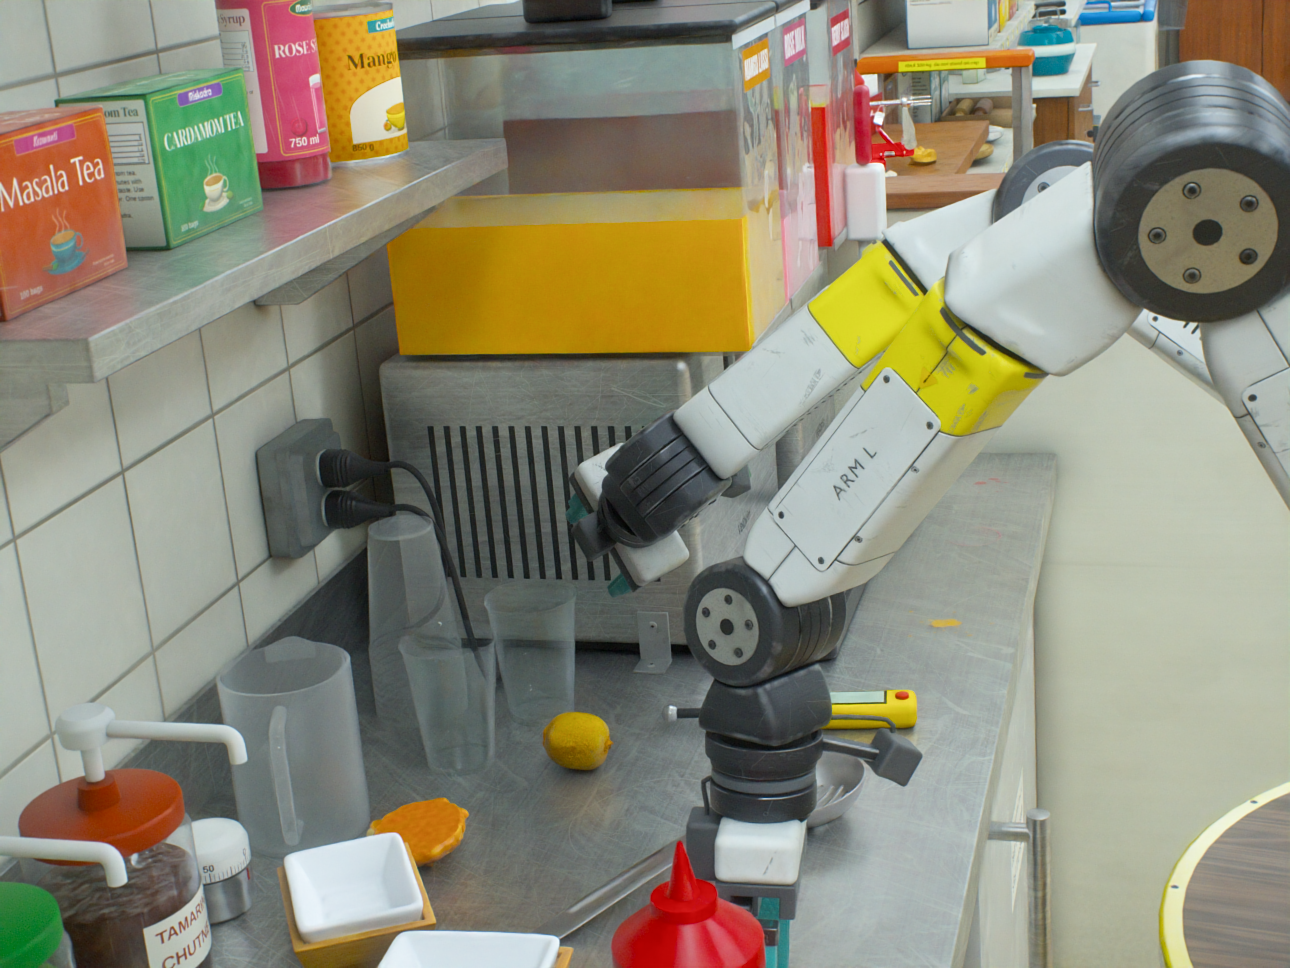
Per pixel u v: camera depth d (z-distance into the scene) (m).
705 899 0.990
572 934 1.367
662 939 0.981
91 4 1.436
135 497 1.504
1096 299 0.948
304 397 1.791
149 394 1.523
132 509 1.500
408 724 1.725
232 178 1.324
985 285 0.958
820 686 1.136
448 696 1.776
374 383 1.946
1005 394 0.993
